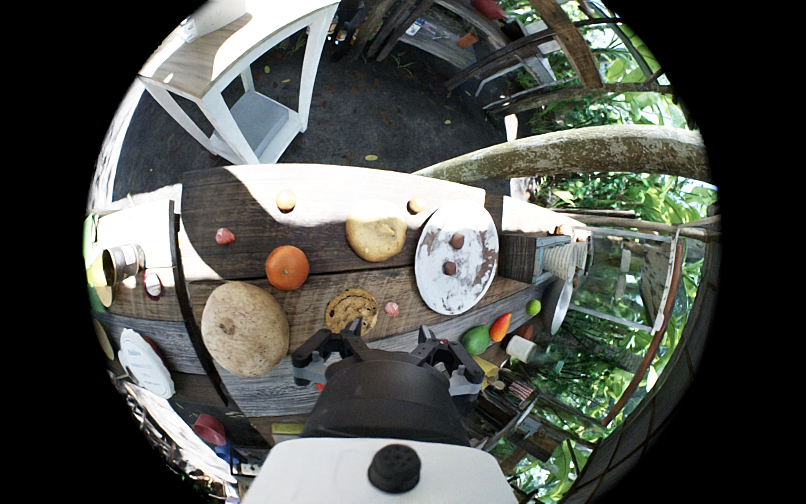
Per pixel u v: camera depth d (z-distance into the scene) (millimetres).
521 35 605
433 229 303
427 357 131
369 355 116
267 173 186
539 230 530
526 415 1548
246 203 179
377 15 480
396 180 271
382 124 1083
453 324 374
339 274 251
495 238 376
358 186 246
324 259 237
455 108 1348
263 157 680
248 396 187
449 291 347
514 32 601
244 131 535
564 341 2161
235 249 178
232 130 271
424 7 442
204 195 146
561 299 674
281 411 216
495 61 816
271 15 99
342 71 874
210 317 115
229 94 560
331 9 168
